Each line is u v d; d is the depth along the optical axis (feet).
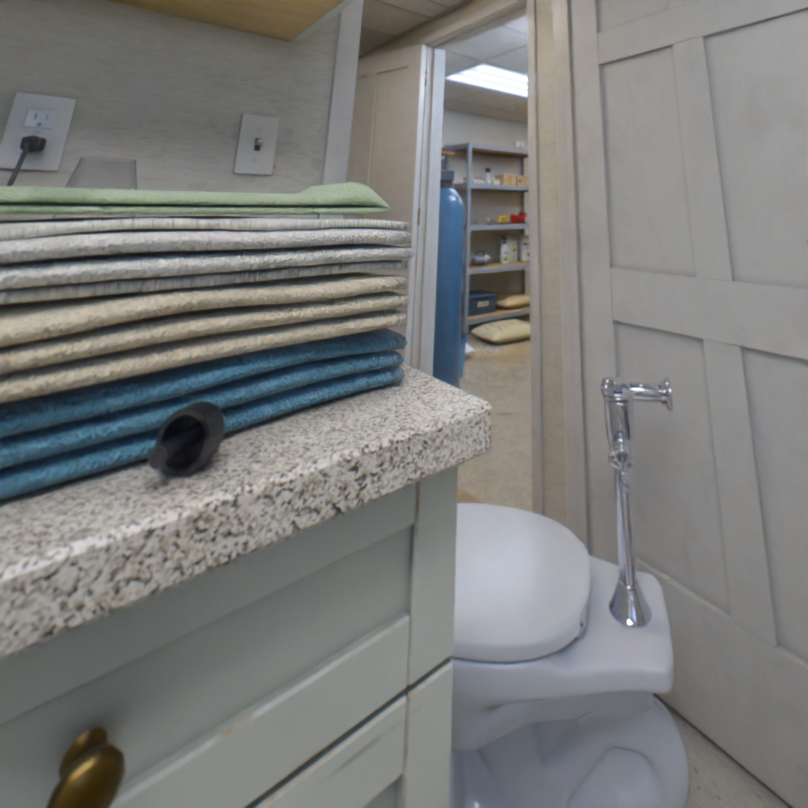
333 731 1.057
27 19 2.400
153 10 2.754
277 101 3.136
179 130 2.737
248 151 2.941
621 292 4.400
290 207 1.544
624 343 4.329
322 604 1.112
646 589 3.023
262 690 1.009
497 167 18.095
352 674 1.103
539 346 5.663
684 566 3.617
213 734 0.937
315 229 1.482
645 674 2.494
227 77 2.963
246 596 1.004
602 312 4.509
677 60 4.414
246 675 0.997
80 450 0.994
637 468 4.026
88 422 1.004
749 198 3.759
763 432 3.396
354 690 1.099
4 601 0.723
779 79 3.757
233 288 1.251
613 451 2.936
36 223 1.120
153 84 2.699
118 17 2.653
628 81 4.835
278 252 1.340
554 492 5.181
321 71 3.381
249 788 0.947
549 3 6.722
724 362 3.634
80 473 0.959
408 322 7.660
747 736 3.110
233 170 2.868
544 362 5.611
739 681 3.196
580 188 4.983
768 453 3.350
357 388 1.411
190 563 0.871
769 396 3.409
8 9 2.361
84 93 2.489
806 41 3.662
